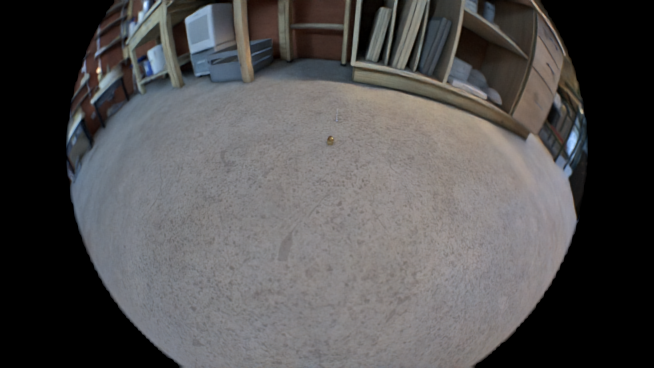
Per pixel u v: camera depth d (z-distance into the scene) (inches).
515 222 7.96
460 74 23.80
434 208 10.79
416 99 25.06
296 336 4.59
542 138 29.08
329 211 10.78
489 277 5.28
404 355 2.87
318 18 31.97
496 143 18.11
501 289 3.69
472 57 27.18
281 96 22.66
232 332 3.86
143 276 3.54
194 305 4.34
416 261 7.98
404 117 20.13
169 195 9.87
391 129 17.93
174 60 24.50
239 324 4.48
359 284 7.23
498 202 10.31
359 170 13.48
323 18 31.82
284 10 29.64
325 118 18.76
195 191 10.74
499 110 20.35
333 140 15.30
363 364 2.87
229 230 9.03
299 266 7.97
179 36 34.61
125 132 16.56
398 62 22.45
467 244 8.10
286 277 7.39
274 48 39.26
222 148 14.58
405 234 9.47
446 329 3.52
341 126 17.77
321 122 18.14
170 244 6.92
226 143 15.13
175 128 17.01
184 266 6.18
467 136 18.44
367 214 10.66
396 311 5.66
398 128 18.18
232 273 6.96
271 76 29.36
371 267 7.99
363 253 8.68
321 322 5.44
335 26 29.58
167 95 27.61
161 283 4.22
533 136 25.92
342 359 3.35
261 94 23.26
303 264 8.09
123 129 17.50
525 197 9.80
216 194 10.88
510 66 16.10
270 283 6.98
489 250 7.07
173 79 29.31
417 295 6.22
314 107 20.50
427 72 23.49
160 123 18.14
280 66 34.65
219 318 4.35
